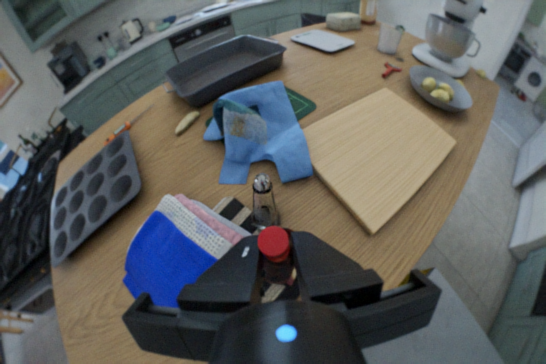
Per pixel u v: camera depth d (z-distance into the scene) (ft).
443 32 1.376
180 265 0.833
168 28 4.084
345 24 2.323
